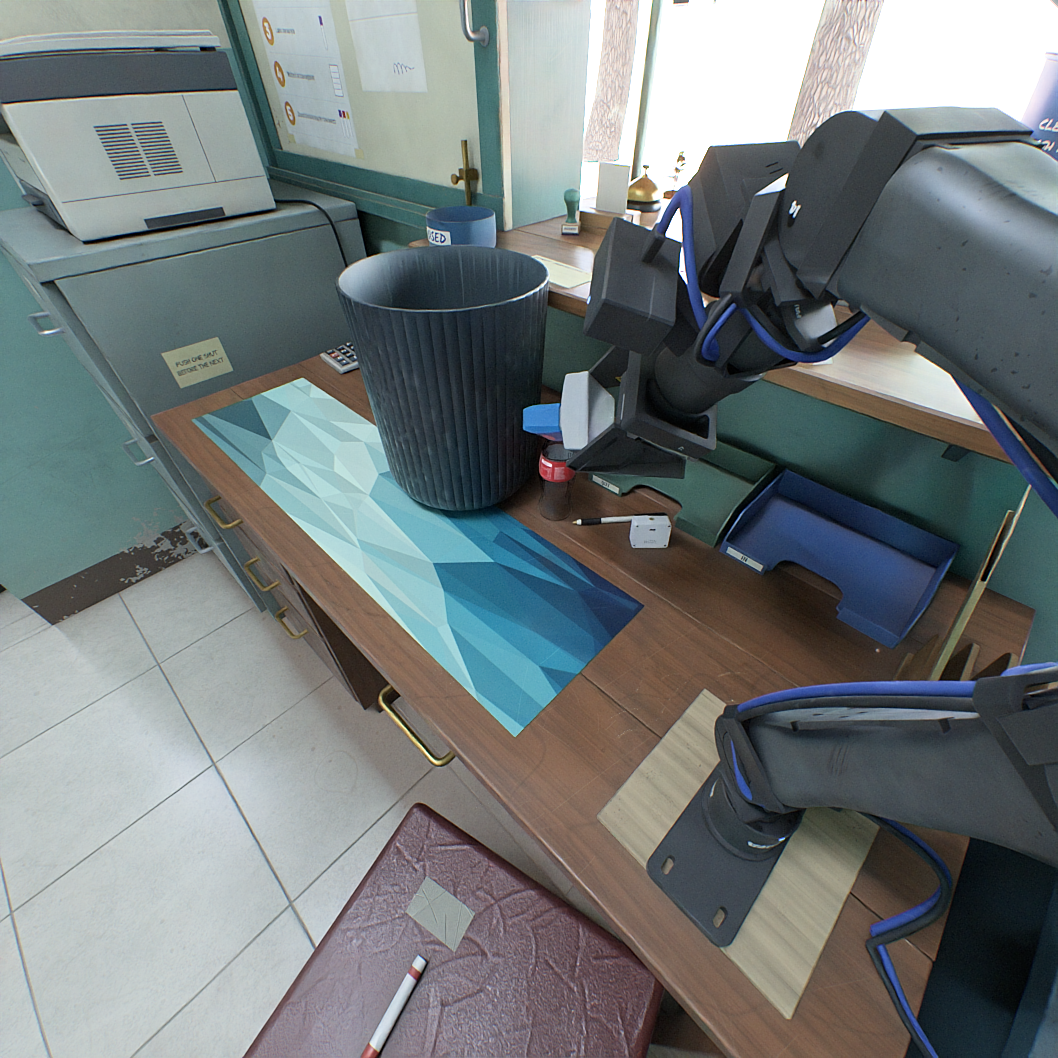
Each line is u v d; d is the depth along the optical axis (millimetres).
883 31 7033
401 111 891
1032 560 603
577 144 897
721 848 417
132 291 895
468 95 778
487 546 695
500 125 762
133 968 961
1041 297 149
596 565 669
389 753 1239
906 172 180
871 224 194
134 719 1310
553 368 1004
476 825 1123
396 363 548
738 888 398
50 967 963
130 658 1440
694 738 493
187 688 1371
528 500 765
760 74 8185
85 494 1417
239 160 943
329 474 815
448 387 560
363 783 1190
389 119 921
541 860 1074
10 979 950
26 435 1265
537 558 678
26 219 985
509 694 537
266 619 1533
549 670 557
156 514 1580
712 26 8303
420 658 570
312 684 1375
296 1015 576
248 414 951
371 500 767
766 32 7882
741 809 378
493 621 605
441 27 751
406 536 710
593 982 592
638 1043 558
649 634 591
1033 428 163
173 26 1105
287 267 1055
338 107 1001
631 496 770
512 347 557
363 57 888
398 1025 569
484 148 803
